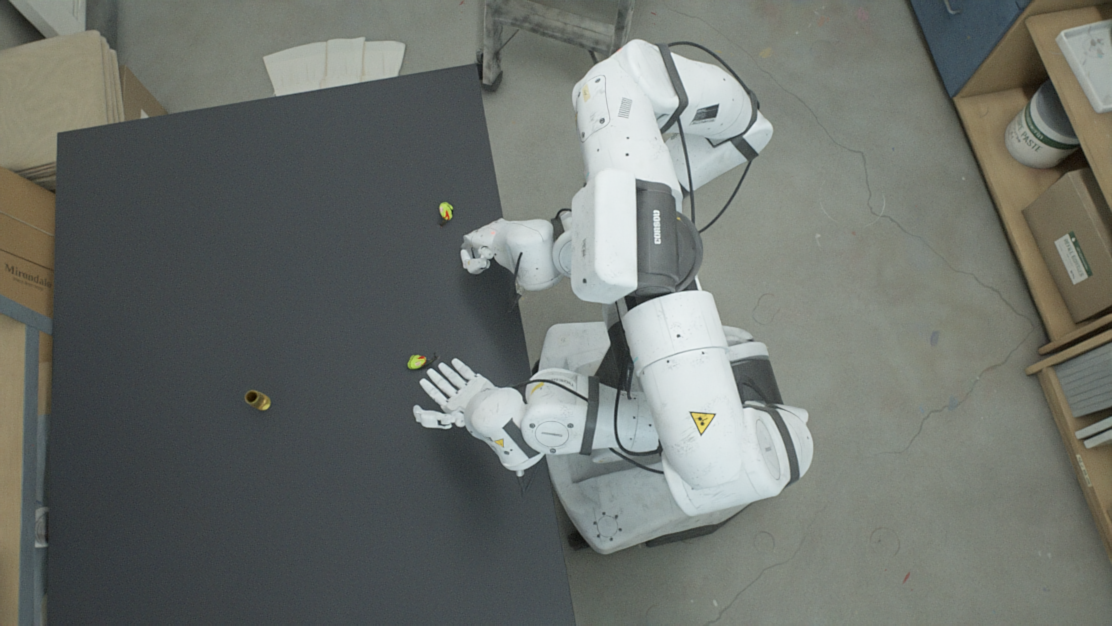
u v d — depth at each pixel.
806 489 2.201
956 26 2.387
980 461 2.221
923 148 2.537
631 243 0.802
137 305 1.522
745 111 1.103
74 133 1.643
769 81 2.622
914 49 2.657
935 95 2.599
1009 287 2.385
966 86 2.426
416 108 1.656
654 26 2.695
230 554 1.374
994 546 2.148
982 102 2.477
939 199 2.480
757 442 0.809
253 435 1.440
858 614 2.097
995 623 2.087
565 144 2.553
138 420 1.450
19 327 1.572
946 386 2.290
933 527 2.165
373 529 1.386
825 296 2.381
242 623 1.339
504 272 1.537
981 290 2.382
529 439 1.059
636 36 2.682
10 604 1.407
